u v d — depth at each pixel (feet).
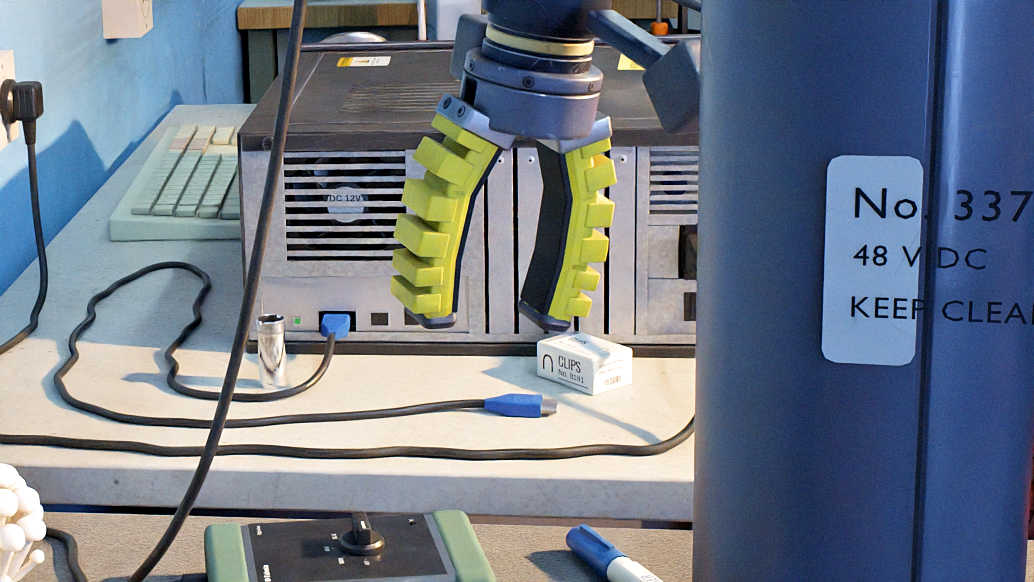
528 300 2.382
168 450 4.062
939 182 0.897
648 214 4.444
